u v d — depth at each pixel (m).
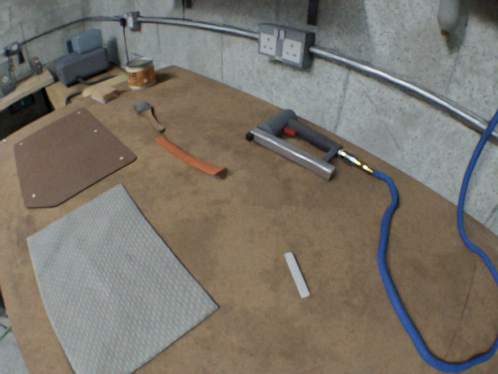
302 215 0.460
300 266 0.387
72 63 1.206
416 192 0.511
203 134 0.636
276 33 0.587
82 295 0.326
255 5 0.635
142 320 0.312
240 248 0.409
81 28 1.793
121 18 1.090
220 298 0.347
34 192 0.470
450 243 0.411
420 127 0.495
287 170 0.546
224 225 0.440
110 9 1.277
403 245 0.412
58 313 0.297
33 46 1.538
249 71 0.785
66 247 0.383
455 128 0.432
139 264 0.375
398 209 0.474
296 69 0.661
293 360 0.285
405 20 0.399
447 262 0.381
